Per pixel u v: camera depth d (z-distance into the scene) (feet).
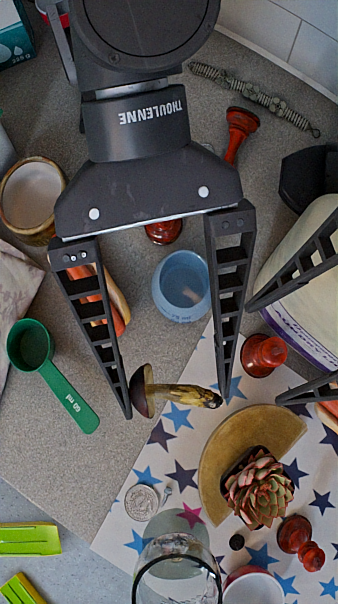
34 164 1.673
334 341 1.261
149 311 1.748
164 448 1.702
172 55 0.503
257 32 1.744
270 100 1.814
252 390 1.719
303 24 1.534
